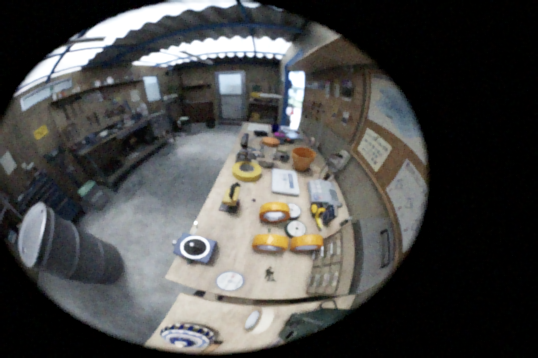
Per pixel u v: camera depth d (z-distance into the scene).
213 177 1.745
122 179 1.864
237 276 0.276
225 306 0.171
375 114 0.174
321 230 0.360
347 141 0.460
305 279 0.224
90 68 0.740
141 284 0.662
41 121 0.570
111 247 0.873
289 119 2.560
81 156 1.433
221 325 0.105
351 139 0.409
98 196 1.311
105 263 0.616
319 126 0.808
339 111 0.453
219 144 2.538
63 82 0.527
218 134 2.997
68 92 0.730
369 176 0.291
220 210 0.507
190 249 0.305
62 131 0.964
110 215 1.296
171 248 0.995
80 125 1.215
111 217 1.272
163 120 2.252
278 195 0.545
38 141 0.646
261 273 0.287
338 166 0.526
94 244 0.661
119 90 1.524
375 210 0.215
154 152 2.501
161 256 0.925
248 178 0.618
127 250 0.947
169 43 0.839
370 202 0.259
